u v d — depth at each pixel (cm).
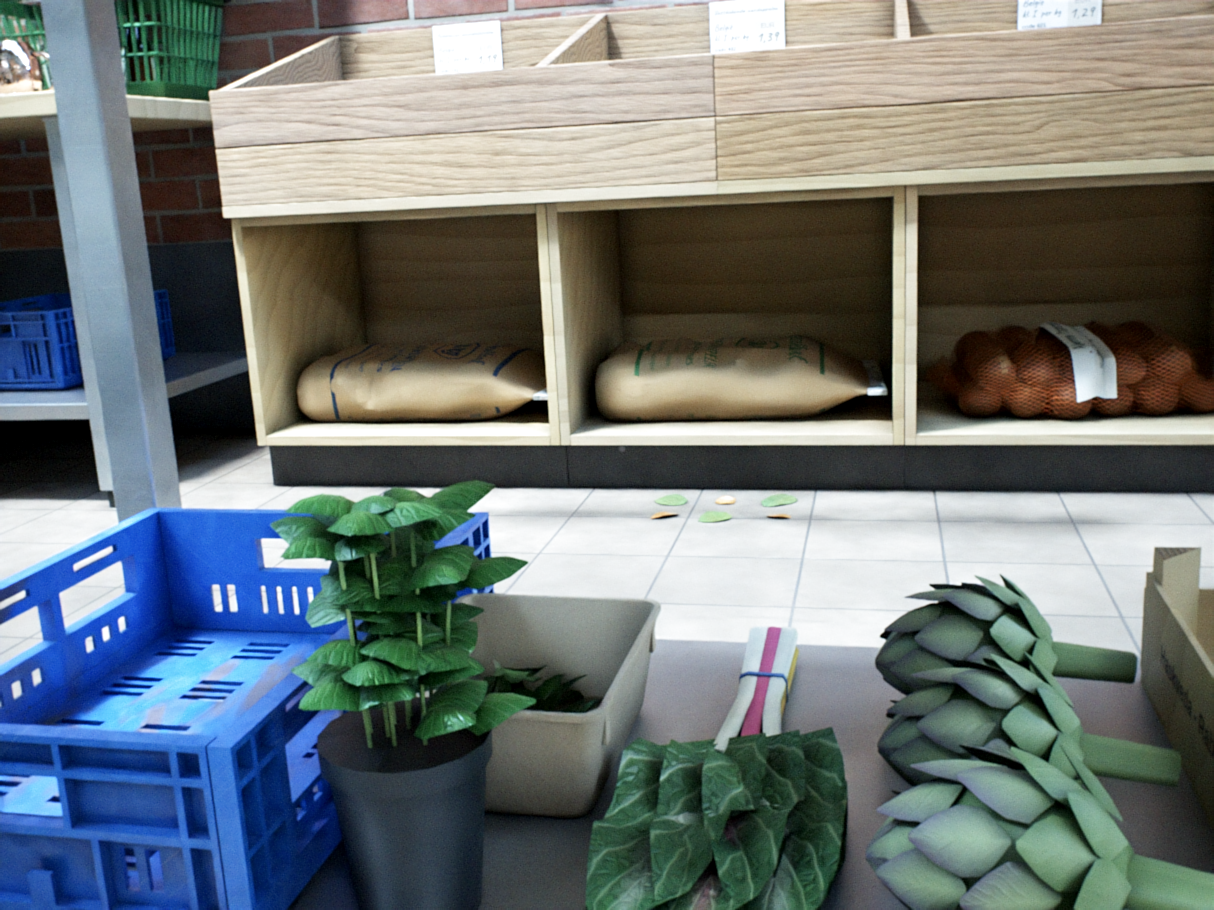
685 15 245.4
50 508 229.7
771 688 82.5
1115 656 77.8
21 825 61.3
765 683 83.3
